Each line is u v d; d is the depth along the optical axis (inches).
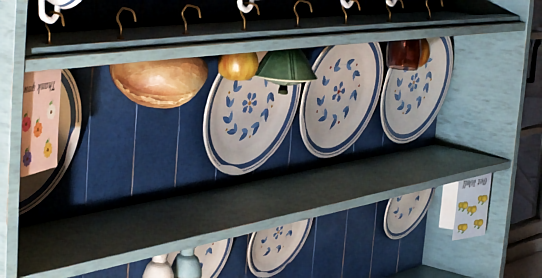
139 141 88.74
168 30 85.95
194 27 88.63
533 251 158.28
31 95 71.40
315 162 104.93
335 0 103.07
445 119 117.81
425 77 114.00
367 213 112.19
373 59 106.23
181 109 91.44
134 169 88.86
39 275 72.88
